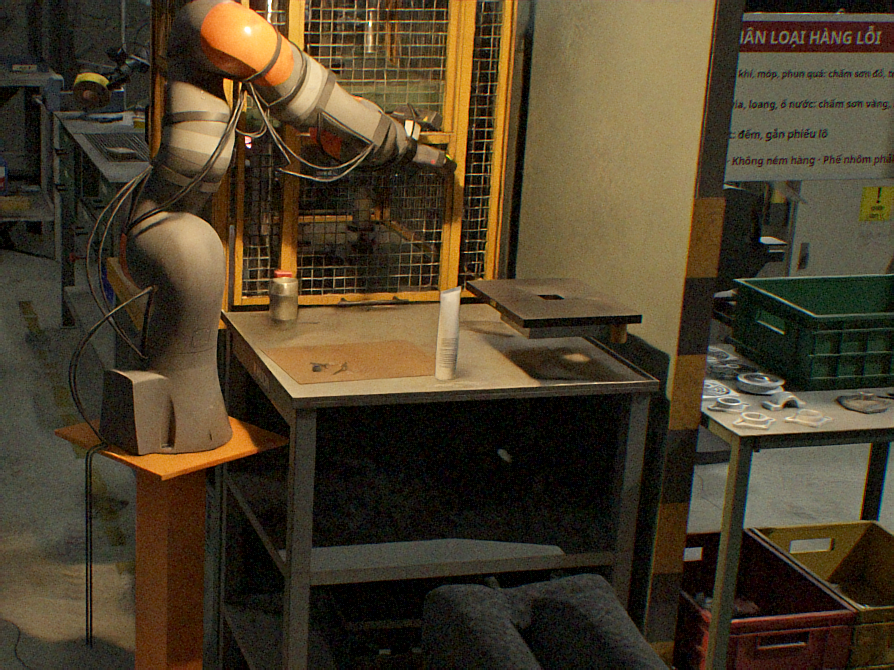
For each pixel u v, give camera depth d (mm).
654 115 3157
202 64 3051
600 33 3371
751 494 5010
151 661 3364
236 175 3515
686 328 3096
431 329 3472
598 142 3403
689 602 3343
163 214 3105
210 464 3110
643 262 3229
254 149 3585
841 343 3290
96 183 5985
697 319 3095
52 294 7130
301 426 2996
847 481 5141
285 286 3408
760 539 3668
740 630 3269
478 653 1677
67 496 4851
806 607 3477
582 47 3458
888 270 6172
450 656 1719
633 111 3242
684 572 3716
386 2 4322
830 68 3458
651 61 3159
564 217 3586
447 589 1813
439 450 3862
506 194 3905
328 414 3770
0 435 5354
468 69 3523
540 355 3304
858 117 3507
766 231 6214
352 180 5138
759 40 3403
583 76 3460
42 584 4253
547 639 1706
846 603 3352
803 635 3494
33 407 5638
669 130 3101
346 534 3270
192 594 3331
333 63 3877
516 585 3835
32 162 8239
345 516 3340
